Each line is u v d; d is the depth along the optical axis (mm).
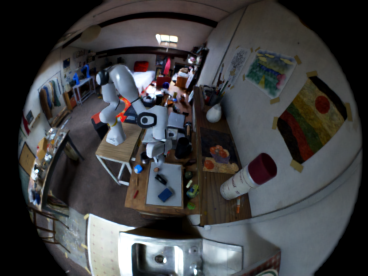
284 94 232
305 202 134
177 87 2276
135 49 2321
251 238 271
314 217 94
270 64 261
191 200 840
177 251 612
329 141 93
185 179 938
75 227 682
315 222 84
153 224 1270
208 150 434
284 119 244
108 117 617
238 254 280
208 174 371
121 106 695
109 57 2652
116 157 816
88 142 1602
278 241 165
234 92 558
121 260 357
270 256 132
